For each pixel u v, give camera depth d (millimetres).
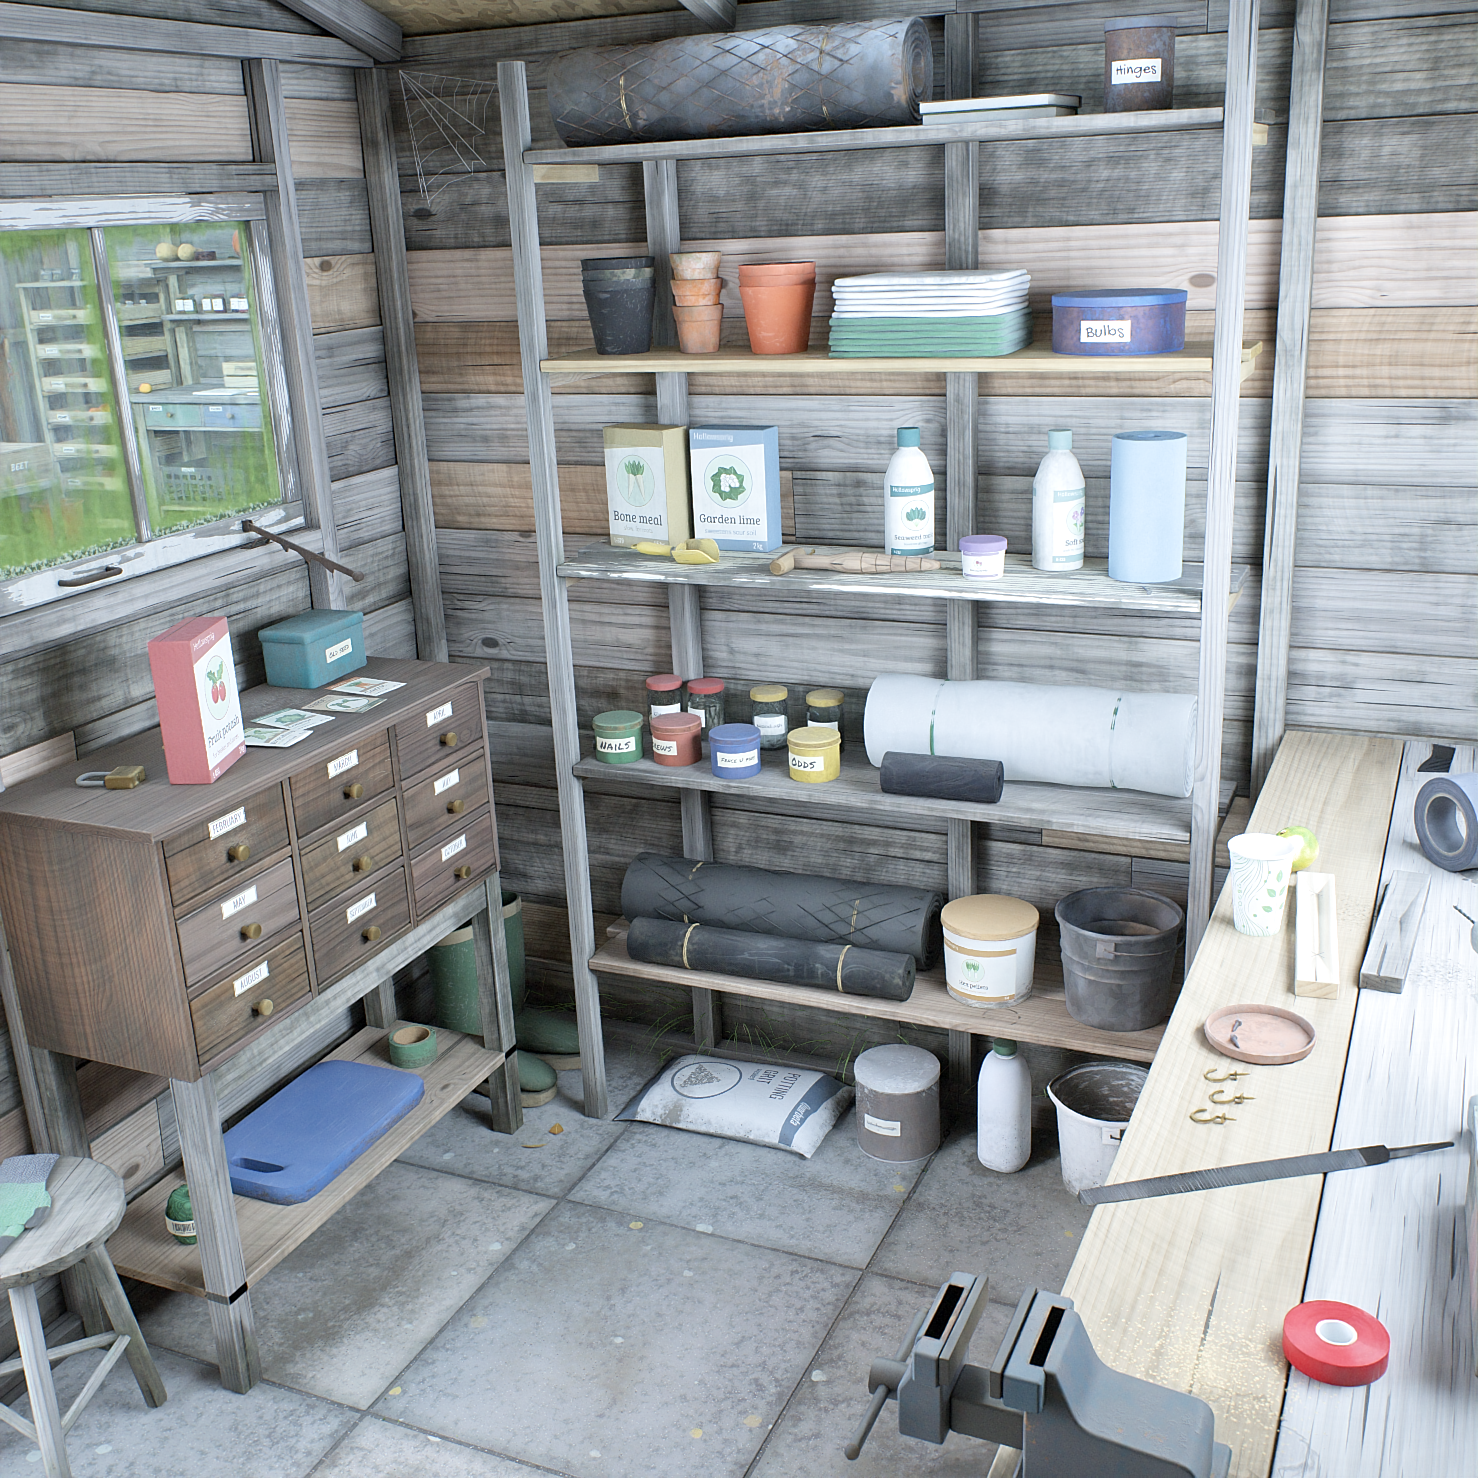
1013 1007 2902
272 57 2816
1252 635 2768
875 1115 3067
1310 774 2531
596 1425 2455
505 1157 3163
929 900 2997
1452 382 2523
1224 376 2352
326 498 3055
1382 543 2636
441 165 3128
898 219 2799
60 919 2385
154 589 2676
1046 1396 1116
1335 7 2433
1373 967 1863
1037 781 2846
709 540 2870
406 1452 2420
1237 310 2318
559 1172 3105
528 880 3573
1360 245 2514
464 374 3248
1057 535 2672
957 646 2939
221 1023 2417
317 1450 2433
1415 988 1856
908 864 3171
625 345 2833
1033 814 2696
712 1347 2611
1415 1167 1523
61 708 2585
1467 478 2557
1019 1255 2800
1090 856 3005
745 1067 3334
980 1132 3034
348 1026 3352
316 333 3067
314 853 2580
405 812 2797
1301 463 2650
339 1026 3323
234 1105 3051
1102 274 2686
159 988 2343
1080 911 2914
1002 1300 2689
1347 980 1881
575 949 3168
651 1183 3056
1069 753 2715
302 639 2844
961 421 2809
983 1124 3020
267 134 2836
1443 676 2656
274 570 3014
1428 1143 1543
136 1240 2641
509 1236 2918
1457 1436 1198
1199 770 2546
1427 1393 1242
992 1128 3008
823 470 2997
